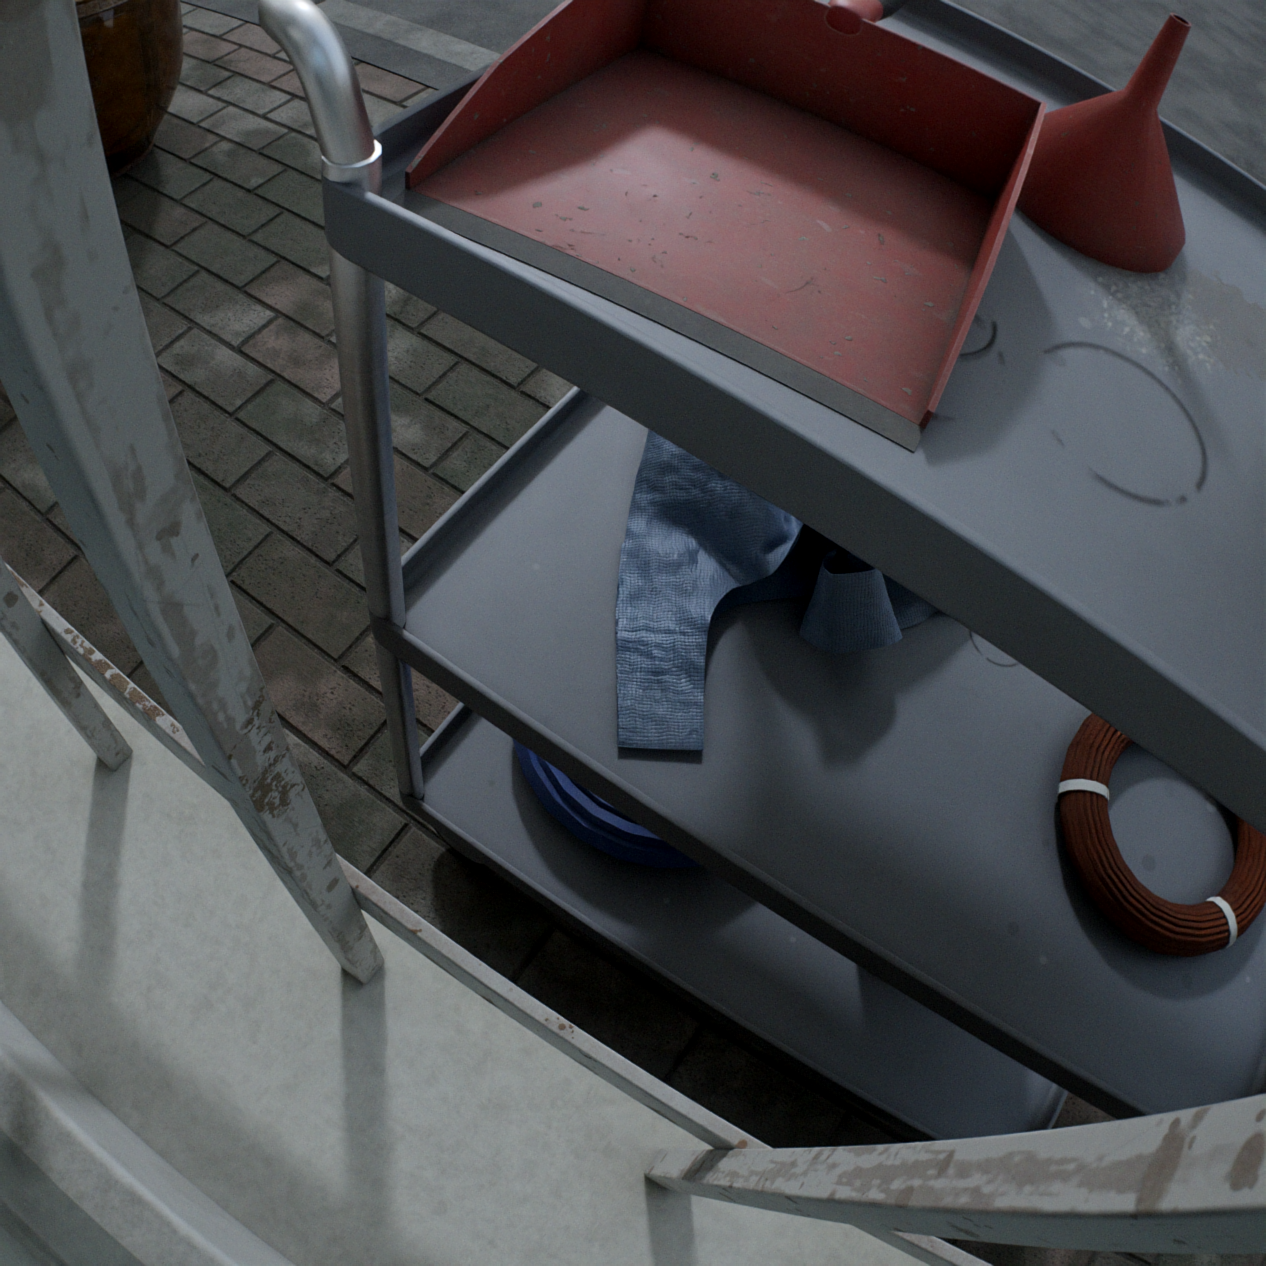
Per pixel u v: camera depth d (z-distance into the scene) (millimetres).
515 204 393
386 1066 320
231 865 346
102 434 83
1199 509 372
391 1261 284
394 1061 321
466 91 412
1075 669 323
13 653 371
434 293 376
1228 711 296
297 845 193
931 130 441
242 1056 312
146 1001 315
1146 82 400
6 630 257
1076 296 429
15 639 262
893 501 320
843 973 954
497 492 750
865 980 953
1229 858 684
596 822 945
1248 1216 57
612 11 432
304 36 316
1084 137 429
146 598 104
